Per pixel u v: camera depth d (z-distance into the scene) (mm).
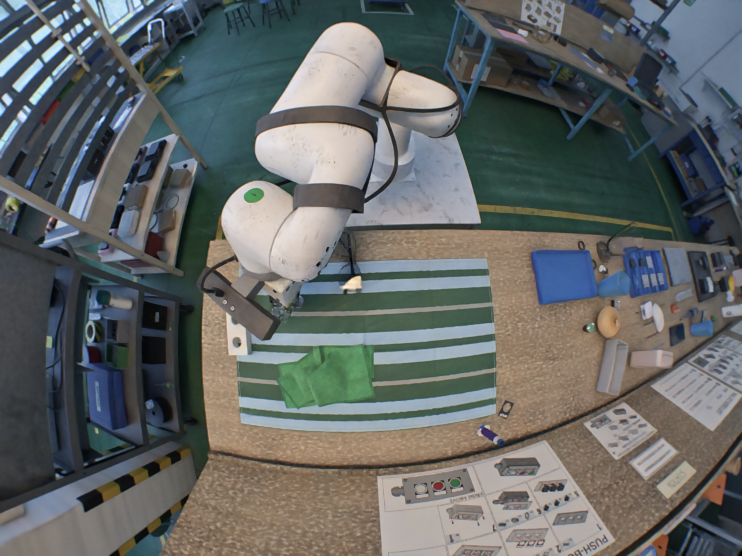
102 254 989
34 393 284
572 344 508
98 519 320
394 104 275
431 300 545
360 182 234
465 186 680
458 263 567
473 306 540
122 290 896
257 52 2090
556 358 501
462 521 284
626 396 424
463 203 665
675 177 1765
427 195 670
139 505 537
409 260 569
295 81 202
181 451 991
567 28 985
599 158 1692
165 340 1116
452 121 292
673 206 1602
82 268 541
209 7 2955
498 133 1683
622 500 187
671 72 1280
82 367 533
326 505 346
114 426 637
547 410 466
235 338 507
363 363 505
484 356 511
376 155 618
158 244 1271
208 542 217
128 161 821
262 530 271
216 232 1463
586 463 309
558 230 1461
